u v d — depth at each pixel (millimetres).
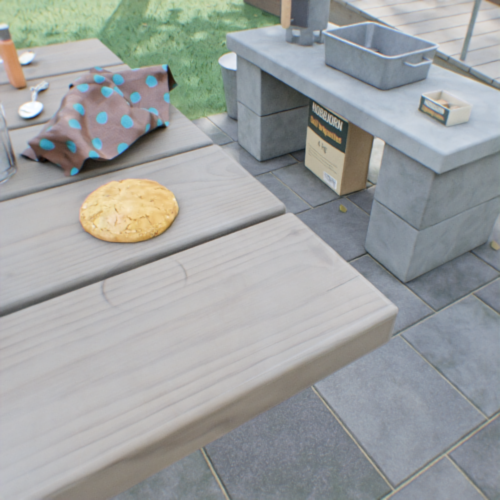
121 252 380
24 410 272
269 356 304
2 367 294
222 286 352
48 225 405
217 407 278
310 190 1820
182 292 347
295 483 973
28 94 620
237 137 2151
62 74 685
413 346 1254
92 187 452
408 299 1382
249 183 462
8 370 293
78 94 476
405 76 1402
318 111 1737
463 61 2483
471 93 1388
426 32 2752
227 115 2328
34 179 462
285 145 2002
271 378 294
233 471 990
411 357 1222
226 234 413
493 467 1006
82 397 279
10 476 243
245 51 1731
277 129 1930
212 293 346
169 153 510
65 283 353
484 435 1061
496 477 990
